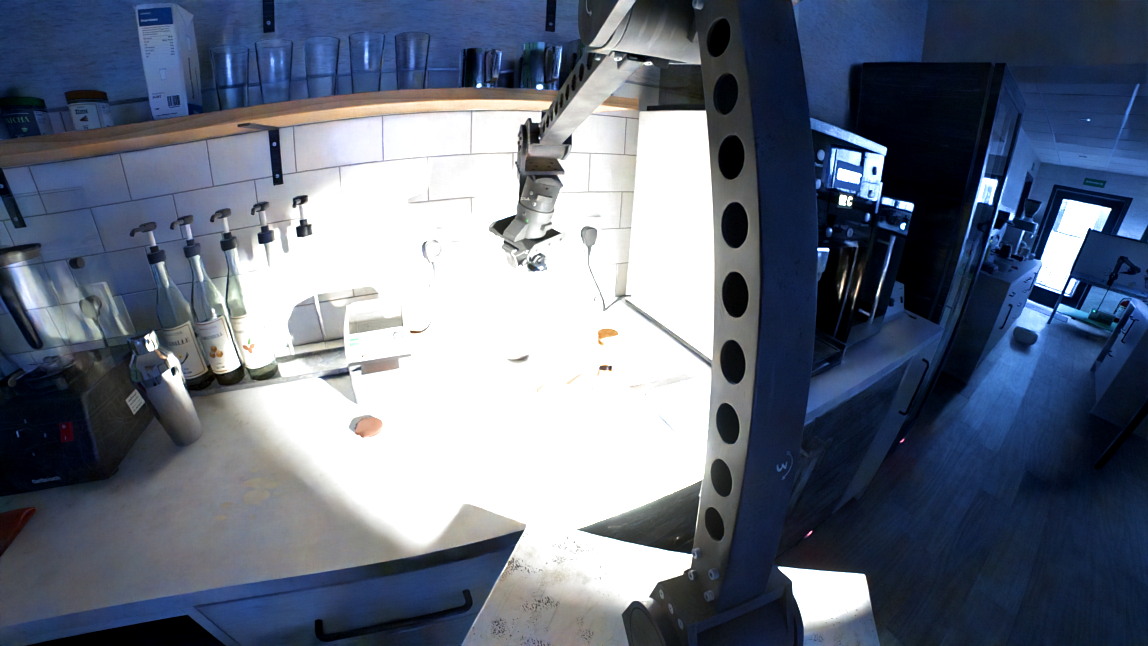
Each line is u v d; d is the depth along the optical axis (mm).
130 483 385
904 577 1080
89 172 464
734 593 162
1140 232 3120
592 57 312
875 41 1266
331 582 369
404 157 792
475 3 701
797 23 1056
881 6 1201
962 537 1183
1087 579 878
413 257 895
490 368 811
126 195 517
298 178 699
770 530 159
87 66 399
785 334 141
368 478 509
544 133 495
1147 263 2989
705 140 737
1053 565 964
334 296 839
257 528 386
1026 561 1010
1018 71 1127
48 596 226
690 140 776
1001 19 1079
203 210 615
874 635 271
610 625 316
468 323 994
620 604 338
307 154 688
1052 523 1139
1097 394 2063
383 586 407
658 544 655
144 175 524
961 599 944
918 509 1369
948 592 981
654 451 612
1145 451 1447
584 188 1015
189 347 581
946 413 2023
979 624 847
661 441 634
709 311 822
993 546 1108
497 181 911
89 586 250
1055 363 2657
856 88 1319
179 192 575
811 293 142
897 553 1184
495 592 343
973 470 1533
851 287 841
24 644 203
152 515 352
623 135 997
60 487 342
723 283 158
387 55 677
